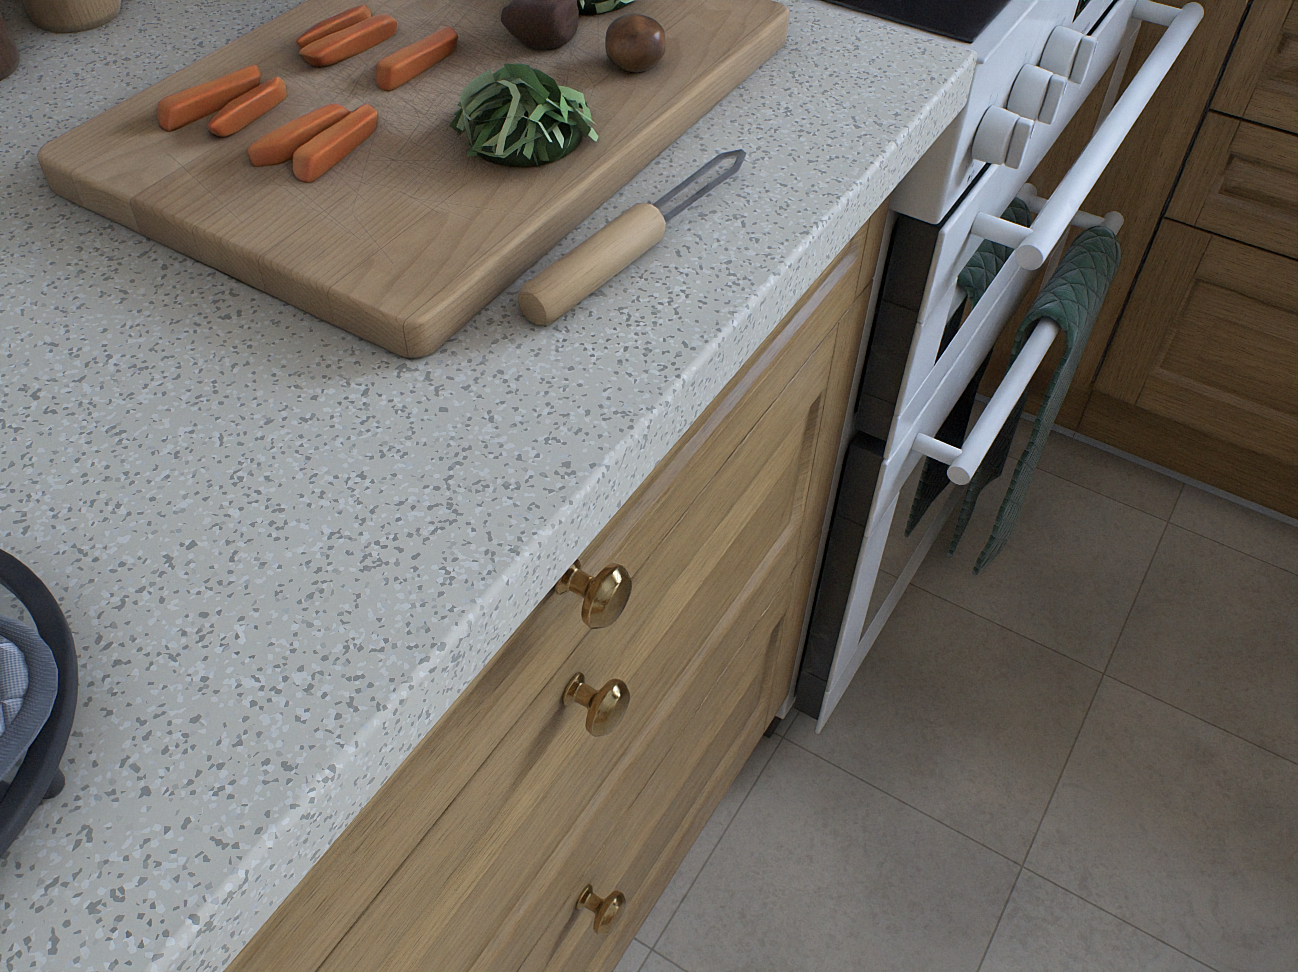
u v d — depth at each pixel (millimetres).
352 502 457
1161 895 1293
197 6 734
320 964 516
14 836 349
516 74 583
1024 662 1498
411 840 546
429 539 445
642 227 553
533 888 768
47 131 634
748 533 853
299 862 384
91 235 572
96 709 393
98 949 340
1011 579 1589
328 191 562
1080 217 1303
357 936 538
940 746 1414
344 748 385
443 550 442
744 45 666
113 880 354
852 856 1318
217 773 378
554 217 557
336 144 573
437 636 415
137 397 495
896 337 917
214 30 713
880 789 1374
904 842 1330
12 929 343
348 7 690
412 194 561
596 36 671
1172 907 1284
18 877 354
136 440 478
